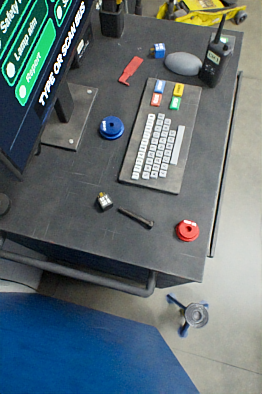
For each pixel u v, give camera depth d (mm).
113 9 765
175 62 763
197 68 761
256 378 1459
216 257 1670
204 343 1521
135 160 684
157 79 763
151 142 690
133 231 642
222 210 1765
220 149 703
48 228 651
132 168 677
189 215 650
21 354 436
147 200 665
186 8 2111
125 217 653
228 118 733
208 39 824
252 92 2052
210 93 761
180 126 702
